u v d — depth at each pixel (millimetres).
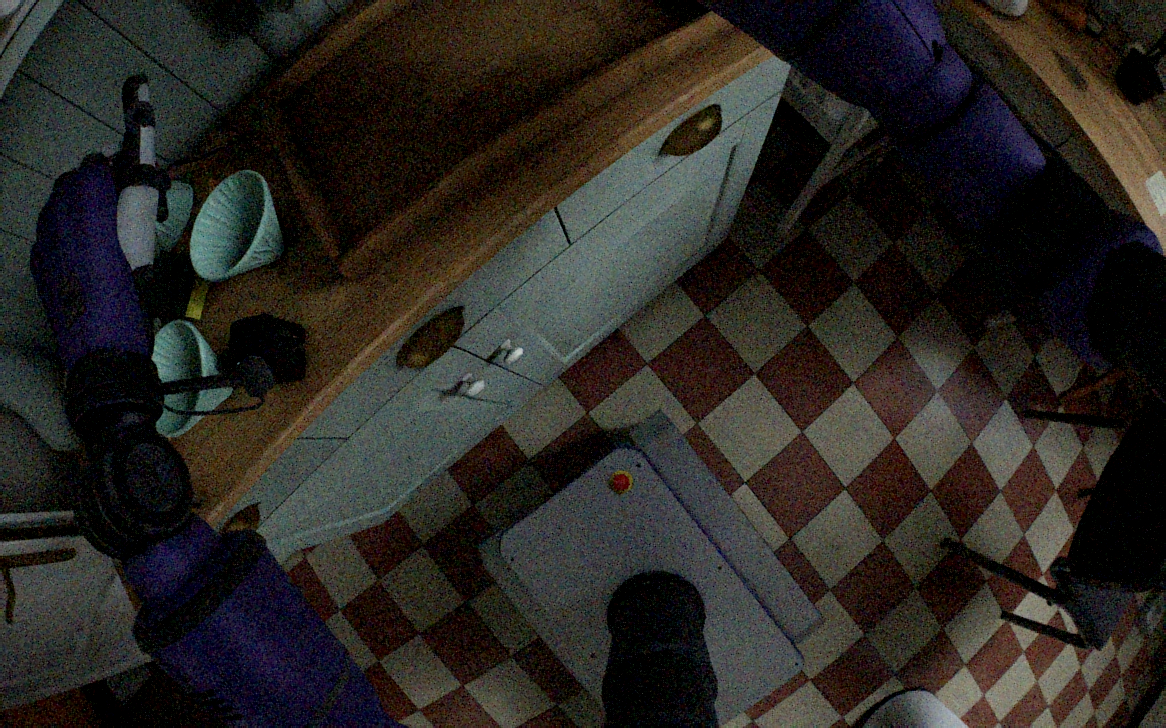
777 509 1194
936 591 1099
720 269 1287
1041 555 1052
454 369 688
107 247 236
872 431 1186
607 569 956
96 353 229
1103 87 483
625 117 427
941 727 821
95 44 261
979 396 1152
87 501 202
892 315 1215
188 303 437
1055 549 1044
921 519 1136
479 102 438
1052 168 233
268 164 477
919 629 1090
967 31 613
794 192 1289
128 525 207
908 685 1067
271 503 586
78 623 560
